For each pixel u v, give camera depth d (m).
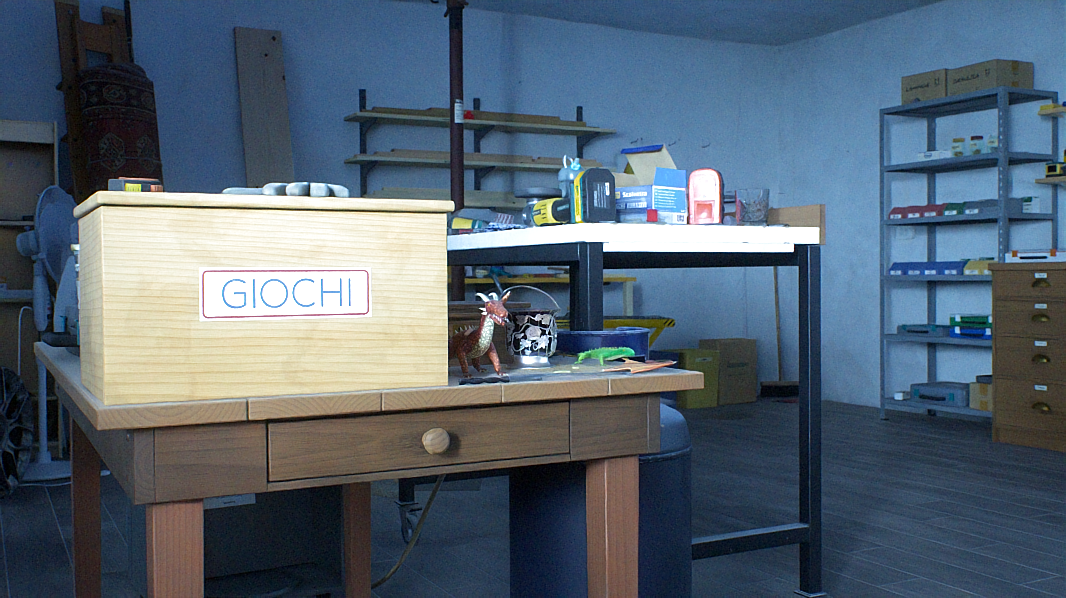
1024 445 5.213
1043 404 5.069
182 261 1.175
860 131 6.859
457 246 2.905
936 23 6.306
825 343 7.167
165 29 5.612
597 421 1.439
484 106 6.482
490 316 1.409
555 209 2.564
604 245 2.341
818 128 7.198
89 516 2.229
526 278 6.088
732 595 2.821
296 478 1.247
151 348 1.161
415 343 1.305
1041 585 2.890
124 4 5.494
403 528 3.357
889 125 6.639
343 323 1.262
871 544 3.341
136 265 1.153
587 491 1.516
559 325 5.206
